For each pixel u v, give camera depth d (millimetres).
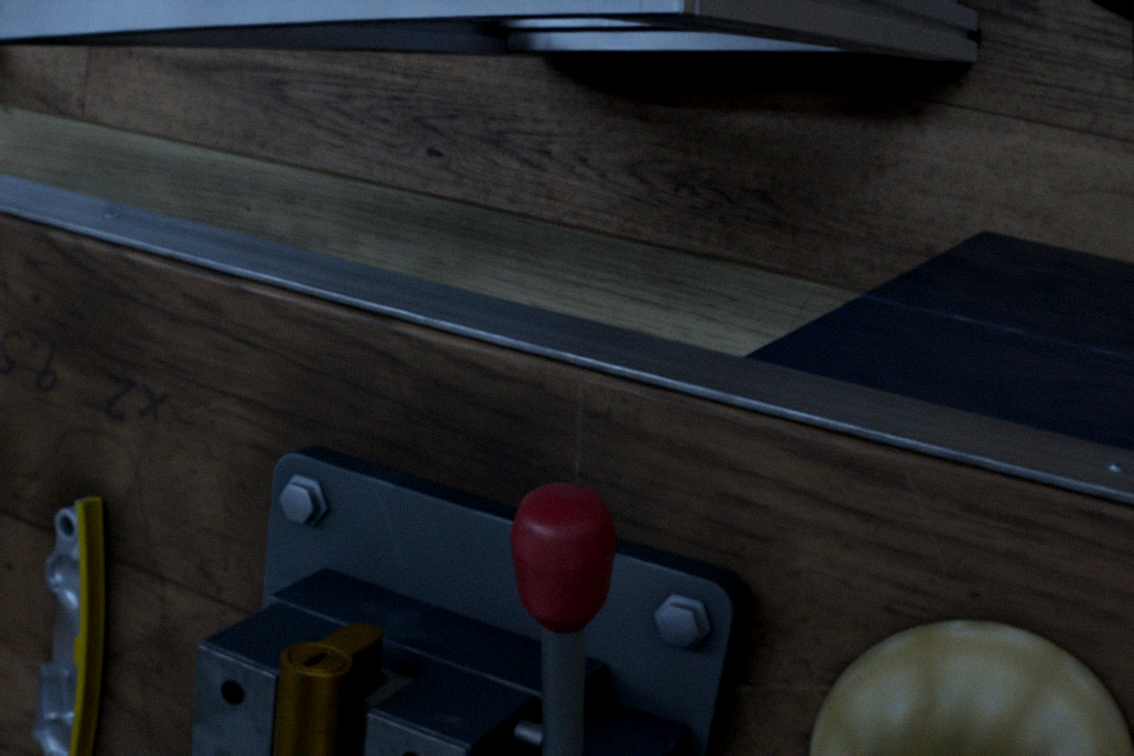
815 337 616
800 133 1235
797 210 1245
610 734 358
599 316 1047
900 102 1200
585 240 1043
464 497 393
